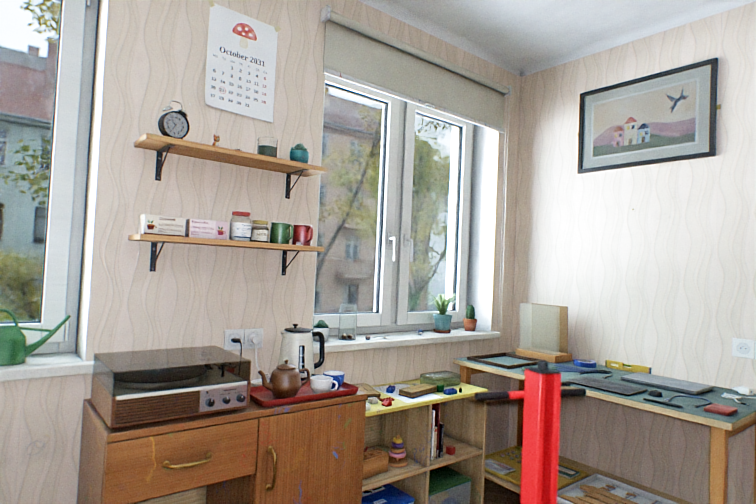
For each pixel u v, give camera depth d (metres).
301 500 1.726
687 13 2.468
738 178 2.279
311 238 2.065
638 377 2.312
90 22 1.864
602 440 2.704
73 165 1.812
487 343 3.044
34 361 1.645
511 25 2.677
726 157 2.321
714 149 2.345
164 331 1.846
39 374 1.566
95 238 1.702
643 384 2.251
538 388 1.201
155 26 1.823
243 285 2.042
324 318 2.502
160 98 1.835
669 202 2.505
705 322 2.351
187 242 1.724
